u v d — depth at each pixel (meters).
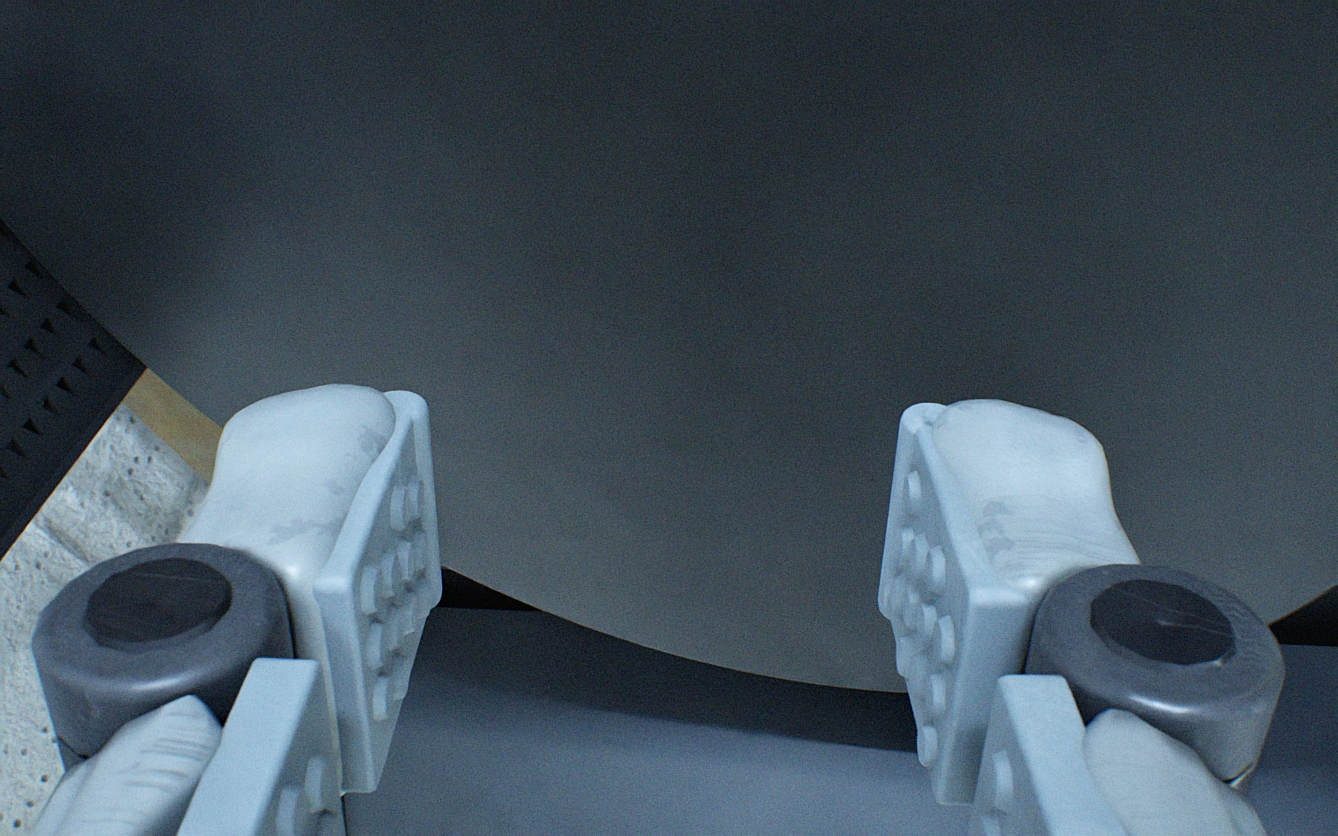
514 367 0.187
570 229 0.160
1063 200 0.130
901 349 0.155
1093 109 0.121
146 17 0.159
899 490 0.096
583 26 0.135
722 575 0.211
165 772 0.064
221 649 0.070
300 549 0.078
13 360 0.347
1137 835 0.062
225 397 0.225
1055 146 0.126
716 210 0.149
